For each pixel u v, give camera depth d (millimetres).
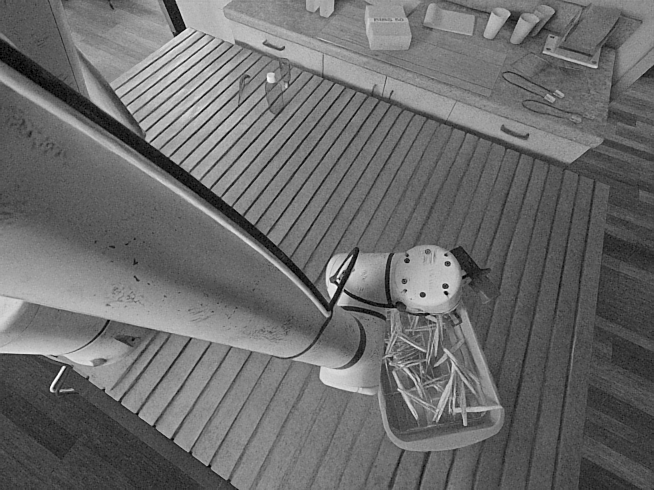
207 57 1139
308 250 778
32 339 436
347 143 959
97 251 114
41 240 101
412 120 1036
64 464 1203
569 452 594
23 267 102
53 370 631
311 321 257
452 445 552
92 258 114
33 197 97
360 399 623
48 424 1262
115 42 2498
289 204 852
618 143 2154
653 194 1948
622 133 2203
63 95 85
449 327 698
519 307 727
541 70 1023
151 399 610
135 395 612
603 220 854
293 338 243
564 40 1055
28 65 78
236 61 1134
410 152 952
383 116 1036
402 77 1014
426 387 624
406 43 1025
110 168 121
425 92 1038
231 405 610
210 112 1002
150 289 136
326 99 1053
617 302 1599
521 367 675
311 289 227
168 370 644
